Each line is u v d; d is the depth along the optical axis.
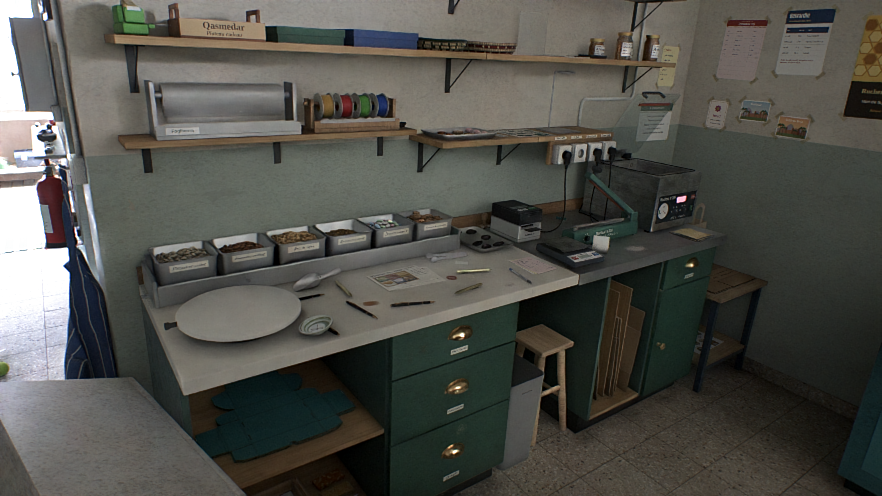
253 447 1.657
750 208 3.006
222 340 1.392
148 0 1.594
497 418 2.071
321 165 2.047
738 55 2.937
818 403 2.863
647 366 2.626
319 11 1.881
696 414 2.736
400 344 1.690
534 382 2.216
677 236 2.560
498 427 2.090
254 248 1.840
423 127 2.255
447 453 1.944
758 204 2.968
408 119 2.204
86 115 1.588
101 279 1.903
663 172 2.797
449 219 2.208
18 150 6.233
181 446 1.313
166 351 1.448
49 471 1.084
